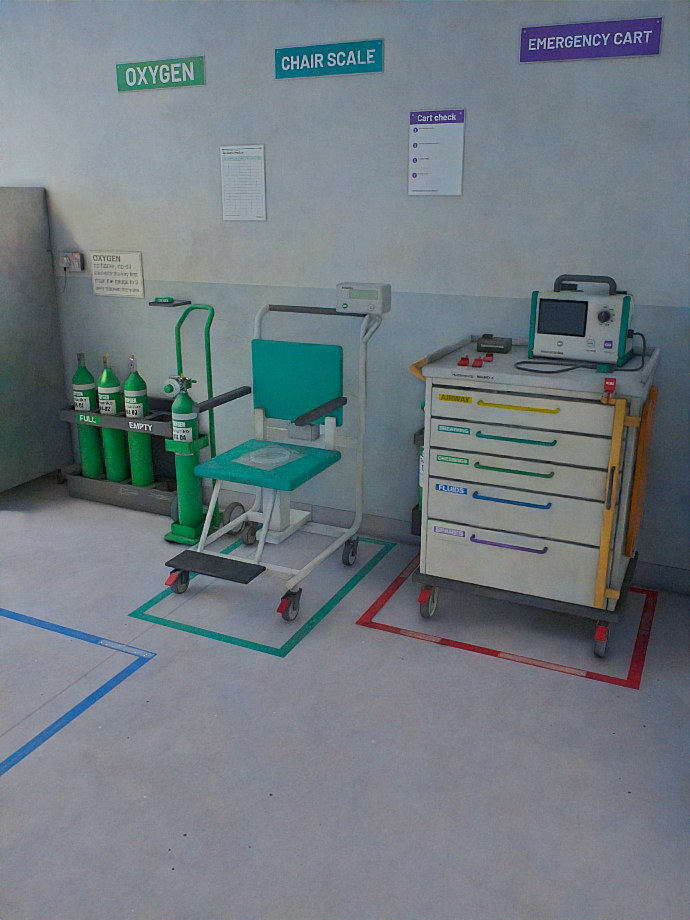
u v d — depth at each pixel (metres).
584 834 1.869
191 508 3.426
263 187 3.298
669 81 2.573
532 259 2.922
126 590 3.055
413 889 1.720
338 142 3.111
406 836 1.867
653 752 2.149
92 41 3.454
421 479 3.019
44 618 2.847
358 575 3.179
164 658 2.601
